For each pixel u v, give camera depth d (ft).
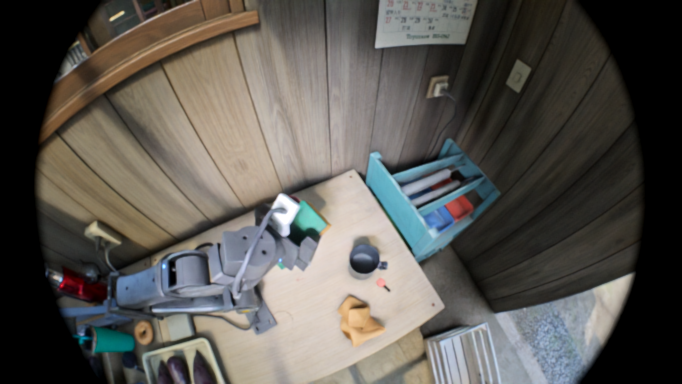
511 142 2.554
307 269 2.139
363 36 1.476
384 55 1.701
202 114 1.372
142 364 1.359
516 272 3.116
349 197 2.605
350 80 1.784
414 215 2.149
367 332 1.673
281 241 1.229
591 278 1.663
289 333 1.780
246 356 1.620
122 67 0.756
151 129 1.203
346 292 2.014
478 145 3.186
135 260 2.051
